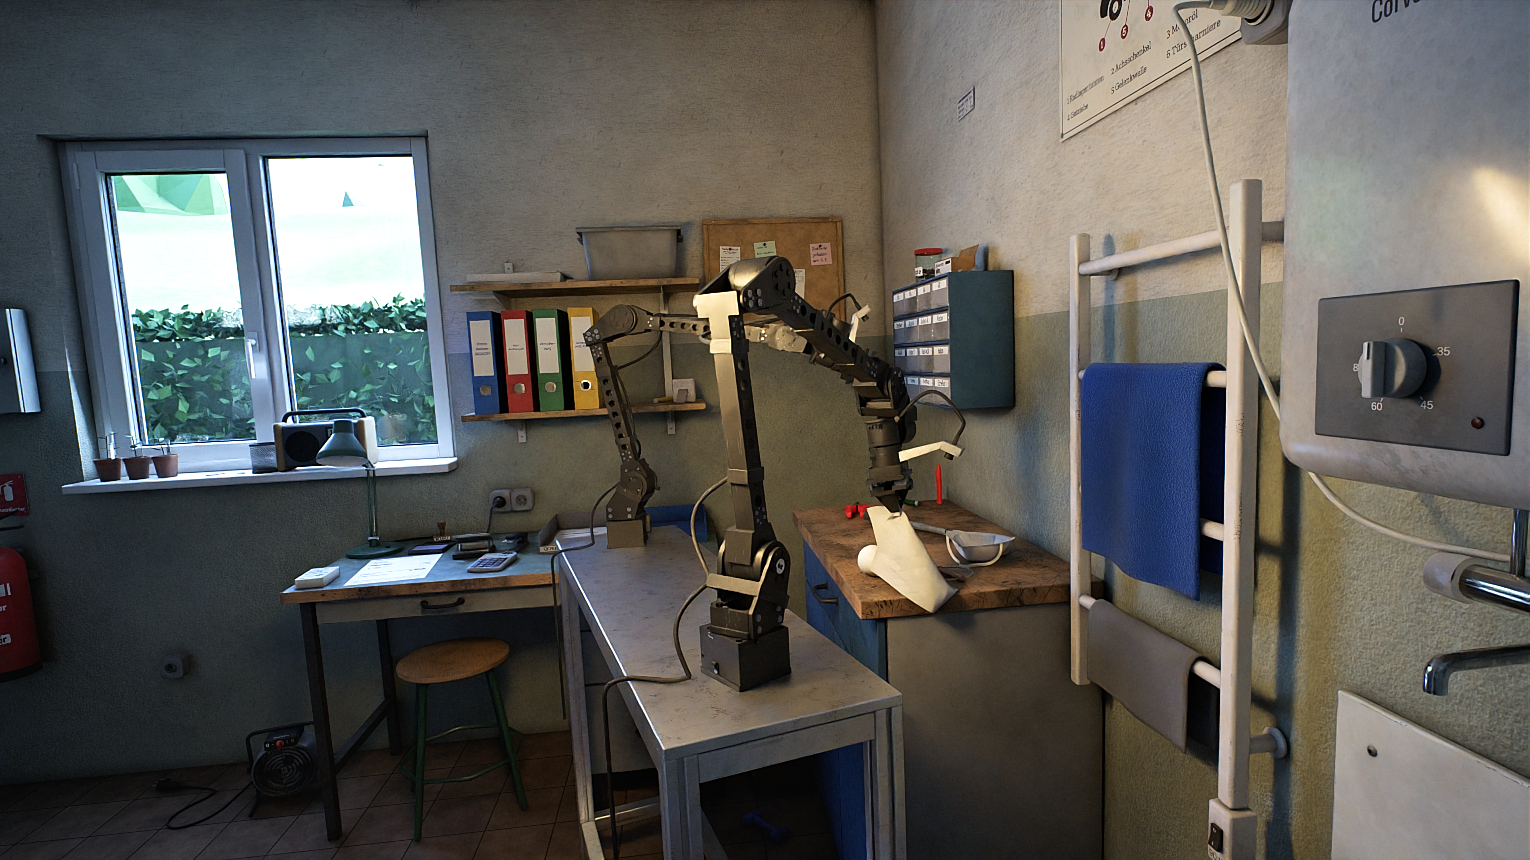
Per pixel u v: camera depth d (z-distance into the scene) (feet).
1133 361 4.207
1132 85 4.040
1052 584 4.574
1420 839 2.595
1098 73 4.351
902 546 4.518
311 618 7.020
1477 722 2.440
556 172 8.616
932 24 7.024
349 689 8.898
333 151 8.514
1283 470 3.193
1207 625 3.715
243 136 8.329
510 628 8.892
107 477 8.178
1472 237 1.601
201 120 8.097
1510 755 2.343
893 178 8.552
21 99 7.866
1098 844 4.804
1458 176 1.622
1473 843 2.413
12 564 7.940
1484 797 2.371
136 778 8.551
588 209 8.703
